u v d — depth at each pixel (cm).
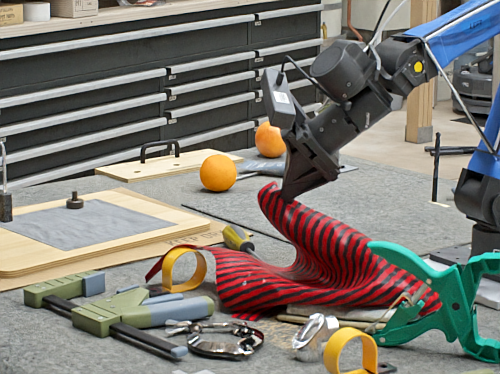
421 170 604.3
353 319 165.7
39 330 164.6
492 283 180.4
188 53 418.8
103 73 384.3
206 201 228.8
